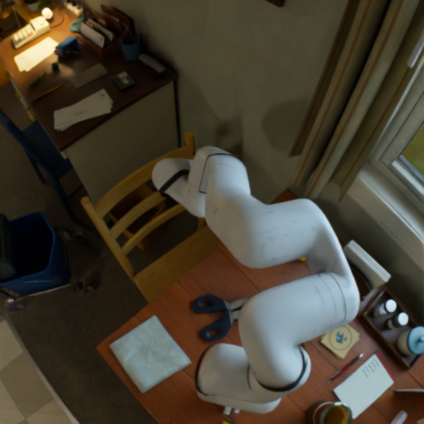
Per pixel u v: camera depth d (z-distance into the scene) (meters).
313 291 0.412
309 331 0.397
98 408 1.428
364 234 1.085
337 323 0.414
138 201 1.832
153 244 1.830
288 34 0.803
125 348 0.886
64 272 1.521
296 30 0.772
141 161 1.700
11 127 1.106
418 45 0.428
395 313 0.953
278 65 0.917
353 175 0.850
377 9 0.429
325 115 0.683
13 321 1.588
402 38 0.448
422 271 0.929
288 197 1.130
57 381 1.470
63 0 1.872
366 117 0.699
